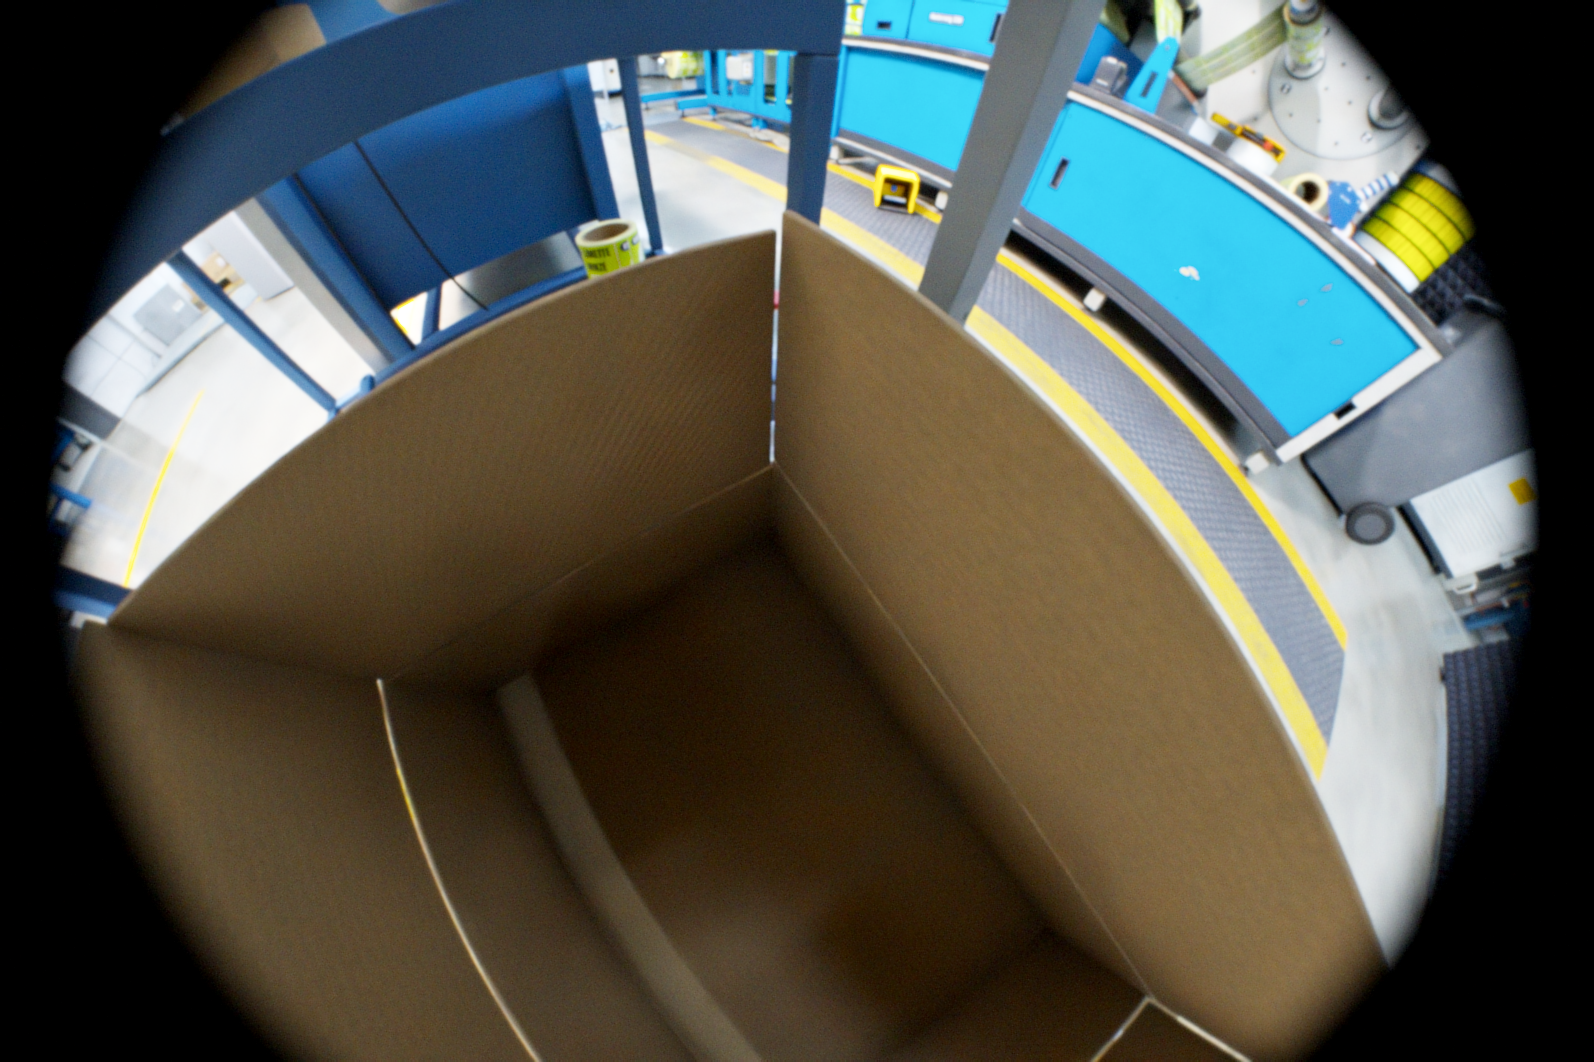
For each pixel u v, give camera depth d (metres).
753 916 0.208
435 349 0.496
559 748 0.251
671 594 0.315
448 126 0.332
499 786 0.206
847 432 0.145
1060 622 0.091
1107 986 0.121
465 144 0.371
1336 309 0.396
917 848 0.236
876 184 1.272
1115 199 0.739
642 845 0.226
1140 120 0.538
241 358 0.824
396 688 0.166
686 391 0.149
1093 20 0.085
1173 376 0.969
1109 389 0.858
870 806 0.251
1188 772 0.063
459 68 0.079
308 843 0.069
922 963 0.192
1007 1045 0.121
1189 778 0.063
